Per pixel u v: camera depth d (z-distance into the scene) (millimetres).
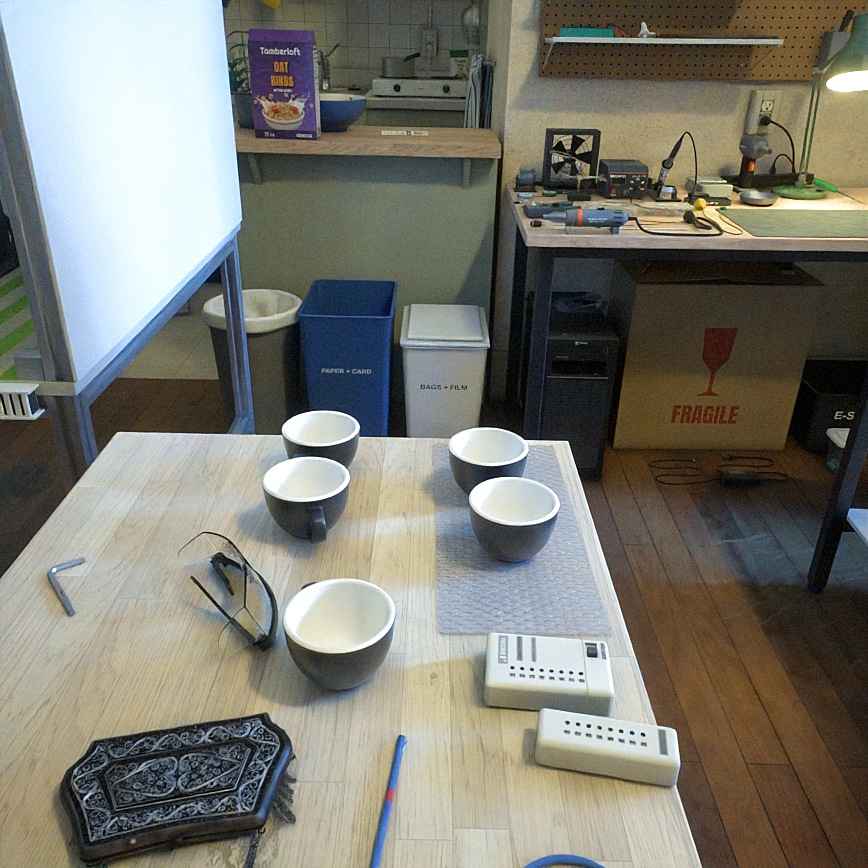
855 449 1799
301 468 898
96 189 1206
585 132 2369
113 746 596
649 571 2047
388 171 2546
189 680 680
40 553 835
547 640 692
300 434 999
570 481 986
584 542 871
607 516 2272
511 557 811
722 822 1412
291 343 2438
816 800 1458
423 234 2636
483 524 799
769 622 1884
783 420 2587
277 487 884
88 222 1181
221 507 919
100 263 1224
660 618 1886
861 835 1399
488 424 2777
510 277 2761
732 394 2542
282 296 2546
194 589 787
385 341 2286
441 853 544
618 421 2582
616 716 654
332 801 578
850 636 1848
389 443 1065
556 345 2235
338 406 2387
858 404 1778
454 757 614
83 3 1158
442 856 542
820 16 2382
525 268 2635
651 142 2560
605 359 2255
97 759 585
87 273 1180
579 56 2429
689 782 1483
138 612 756
